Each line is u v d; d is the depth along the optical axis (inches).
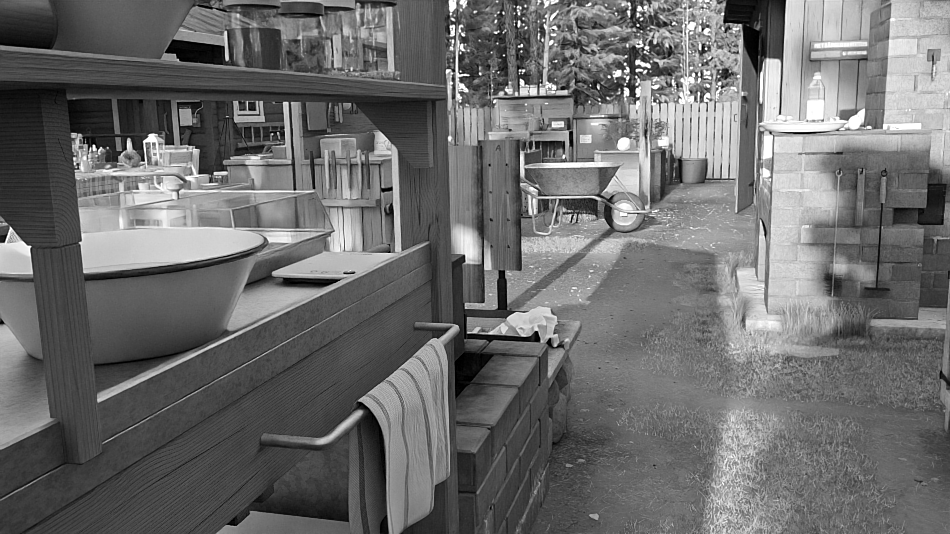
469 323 115.86
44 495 22.87
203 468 30.35
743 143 345.12
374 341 45.97
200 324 34.63
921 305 169.88
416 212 54.70
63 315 22.68
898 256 158.64
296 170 191.25
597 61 802.39
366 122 224.58
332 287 40.54
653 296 196.40
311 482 63.88
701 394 128.13
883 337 155.32
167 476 28.29
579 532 86.93
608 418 118.97
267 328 34.42
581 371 140.88
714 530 85.68
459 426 69.29
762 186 194.69
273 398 35.21
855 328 157.82
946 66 161.08
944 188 164.82
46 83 20.81
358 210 188.95
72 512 24.02
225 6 35.49
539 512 91.49
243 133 496.52
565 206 329.79
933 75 161.95
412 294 51.82
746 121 348.26
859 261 160.61
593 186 290.85
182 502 29.16
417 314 52.83
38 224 22.34
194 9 521.29
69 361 22.92
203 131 478.91
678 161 498.56
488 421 70.27
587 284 211.68
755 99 365.03
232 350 31.88
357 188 188.06
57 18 23.92
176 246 42.02
